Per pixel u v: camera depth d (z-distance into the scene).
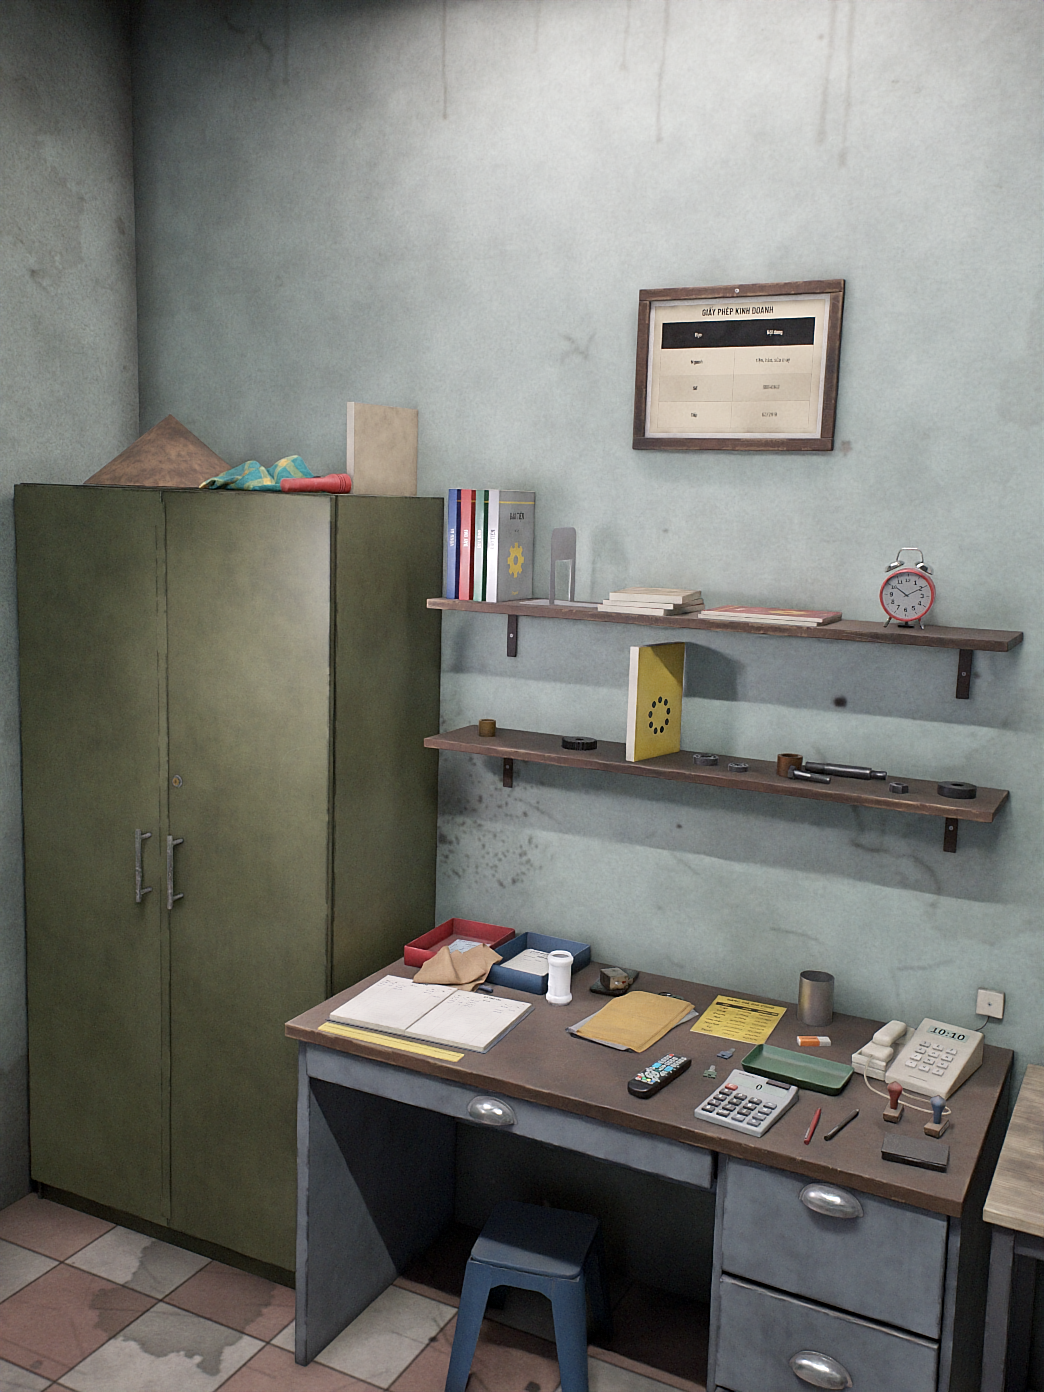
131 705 2.955
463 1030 2.563
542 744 2.848
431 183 2.951
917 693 2.594
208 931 2.932
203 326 3.294
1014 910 2.561
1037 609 2.474
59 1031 3.191
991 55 2.399
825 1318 2.160
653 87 2.691
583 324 2.824
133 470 2.960
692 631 2.795
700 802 2.834
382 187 3.010
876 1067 2.424
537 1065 2.442
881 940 2.689
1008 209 2.415
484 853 3.104
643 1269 3.043
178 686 2.884
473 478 2.994
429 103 2.929
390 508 2.833
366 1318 2.888
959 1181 2.080
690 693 2.814
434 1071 2.447
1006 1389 2.688
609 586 2.871
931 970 2.650
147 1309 2.902
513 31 2.816
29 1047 3.247
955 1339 2.113
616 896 2.956
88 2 3.162
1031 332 2.422
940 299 2.486
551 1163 3.124
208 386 3.310
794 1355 2.191
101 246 3.262
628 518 2.830
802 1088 2.385
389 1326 2.863
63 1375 2.689
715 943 2.859
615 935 2.970
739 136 2.623
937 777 2.597
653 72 2.687
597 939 2.992
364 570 2.767
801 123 2.565
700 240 2.684
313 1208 2.690
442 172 2.935
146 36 3.262
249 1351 2.771
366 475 2.911
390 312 3.040
